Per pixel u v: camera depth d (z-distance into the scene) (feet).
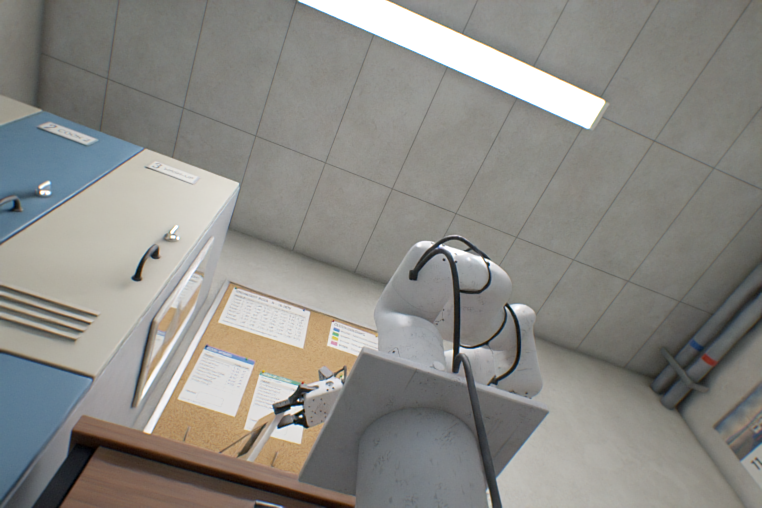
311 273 6.870
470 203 6.784
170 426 4.001
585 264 7.201
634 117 6.189
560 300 7.504
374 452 1.604
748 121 6.185
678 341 7.835
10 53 5.454
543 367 7.133
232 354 4.938
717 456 6.736
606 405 6.917
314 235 7.059
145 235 3.586
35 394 2.247
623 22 5.680
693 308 7.532
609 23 5.688
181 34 5.833
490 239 7.038
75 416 2.338
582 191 6.670
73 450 2.057
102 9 5.720
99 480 1.966
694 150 6.372
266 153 6.505
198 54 5.936
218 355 4.853
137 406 3.591
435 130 6.321
